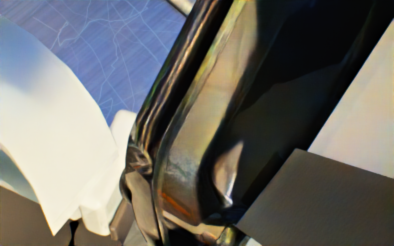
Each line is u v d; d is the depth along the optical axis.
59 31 0.336
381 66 0.101
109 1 0.343
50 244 0.262
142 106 0.146
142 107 0.145
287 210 0.093
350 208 0.081
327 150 0.098
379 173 0.088
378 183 0.080
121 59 0.332
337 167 0.090
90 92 0.325
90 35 0.336
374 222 0.076
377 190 0.079
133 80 0.328
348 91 0.105
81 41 0.335
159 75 0.145
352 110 0.100
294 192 0.095
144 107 0.145
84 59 0.331
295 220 0.090
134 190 0.146
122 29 0.338
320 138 0.103
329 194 0.087
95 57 0.332
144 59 0.332
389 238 0.072
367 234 0.075
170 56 0.145
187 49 0.142
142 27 0.338
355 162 0.092
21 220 0.265
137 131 0.144
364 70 0.105
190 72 0.139
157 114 0.141
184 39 0.144
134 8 0.342
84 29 0.337
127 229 0.272
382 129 0.093
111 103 0.323
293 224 0.090
